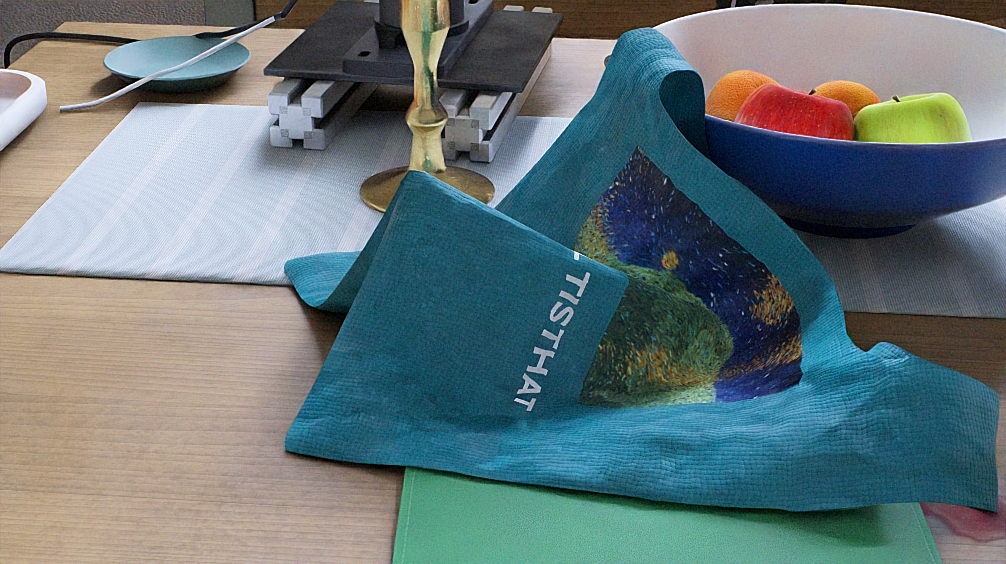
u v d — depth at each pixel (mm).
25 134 1121
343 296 828
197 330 844
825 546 658
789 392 728
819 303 780
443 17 962
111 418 758
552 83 1238
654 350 788
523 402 760
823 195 871
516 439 729
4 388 784
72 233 957
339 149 1095
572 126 927
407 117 993
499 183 1040
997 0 1748
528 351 775
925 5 1758
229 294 884
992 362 818
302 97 1076
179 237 953
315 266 900
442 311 772
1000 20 1266
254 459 725
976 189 868
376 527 676
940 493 667
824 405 702
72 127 1135
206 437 743
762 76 1018
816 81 1089
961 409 689
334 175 1051
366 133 1124
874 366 709
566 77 1252
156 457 726
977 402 698
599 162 889
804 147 849
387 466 721
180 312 863
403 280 774
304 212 992
